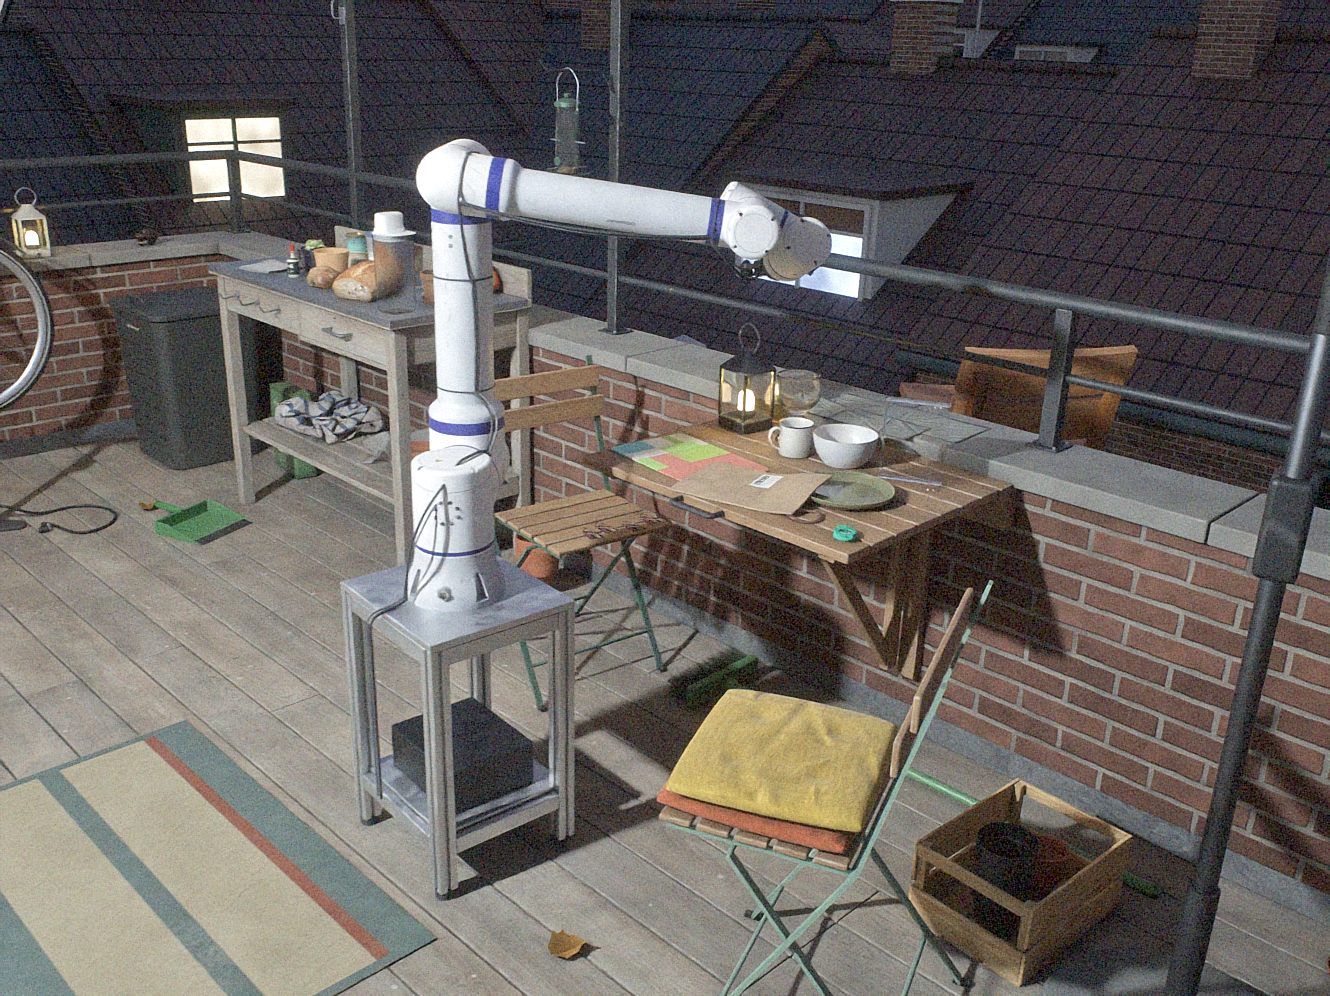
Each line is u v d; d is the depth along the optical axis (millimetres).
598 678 3399
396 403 3625
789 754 2055
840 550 2390
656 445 2954
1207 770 2624
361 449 4261
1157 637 2636
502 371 4089
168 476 4809
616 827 2764
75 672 3350
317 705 3223
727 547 3517
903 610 3076
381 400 4680
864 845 1988
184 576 3948
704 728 2136
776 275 2523
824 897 2556
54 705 3183
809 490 2618
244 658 3449
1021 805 2665
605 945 2404
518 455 4023
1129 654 2692
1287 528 1788
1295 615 2415
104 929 2397
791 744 2083
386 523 4416
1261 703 2505
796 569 3345
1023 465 2771
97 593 3812
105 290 5047
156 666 3392
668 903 2525
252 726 3117
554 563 3817
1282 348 2466
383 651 3512
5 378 4866
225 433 4951
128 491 4645
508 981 2318
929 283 3019
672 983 2313
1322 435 2458
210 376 4829
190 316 4688
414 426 4555
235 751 3008
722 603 3586
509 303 3797
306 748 3029
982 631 2956
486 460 2426
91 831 2686
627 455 2878
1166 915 2530
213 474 4844
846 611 3251
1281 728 2487
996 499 2794
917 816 2833
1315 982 2356
